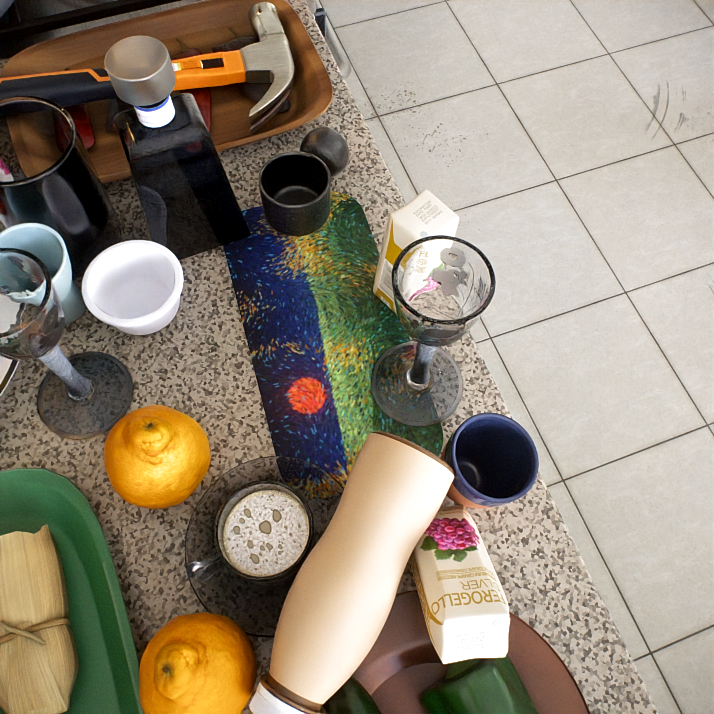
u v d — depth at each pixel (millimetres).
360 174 631
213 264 587
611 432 1495
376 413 531
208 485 507
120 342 554
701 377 1555
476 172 1788
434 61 1953
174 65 638
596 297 1637
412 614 456
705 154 1830
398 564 414
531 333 1593
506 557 490
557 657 446
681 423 1507
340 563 403
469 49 1976
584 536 1400
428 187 1764
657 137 1851
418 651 451
